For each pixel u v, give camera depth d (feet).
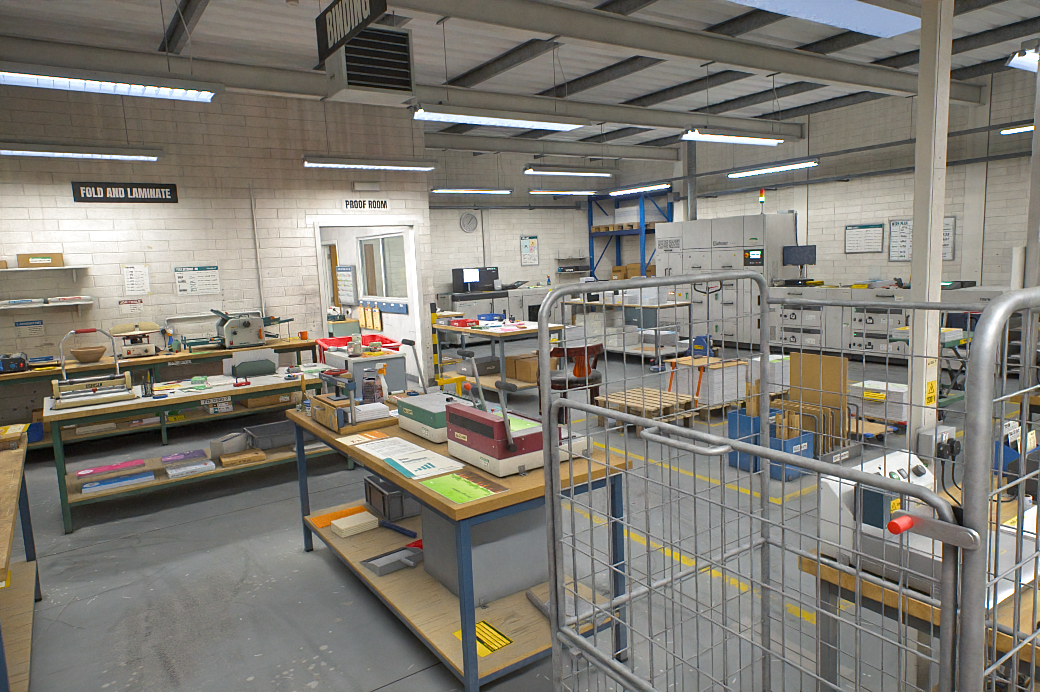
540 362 4.362
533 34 17.912
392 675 9.219
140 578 12.519
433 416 10.018
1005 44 26.579
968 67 29.643
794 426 16.168
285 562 12.849
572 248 50.163
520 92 29.976
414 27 20.974
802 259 33.824
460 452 9.167
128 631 10.717
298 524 14.678
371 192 27.381
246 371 17.993
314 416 11.843
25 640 9.252
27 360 20.811
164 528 14.855
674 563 12.058
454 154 44.152
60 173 21.724
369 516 12.533
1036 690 7.330
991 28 24.262
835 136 37.347
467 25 16.987
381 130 27.401
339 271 36.835
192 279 24.022
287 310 25.929
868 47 25.859
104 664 9.866
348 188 26.845
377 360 18.459
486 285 43.146
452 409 9.221
